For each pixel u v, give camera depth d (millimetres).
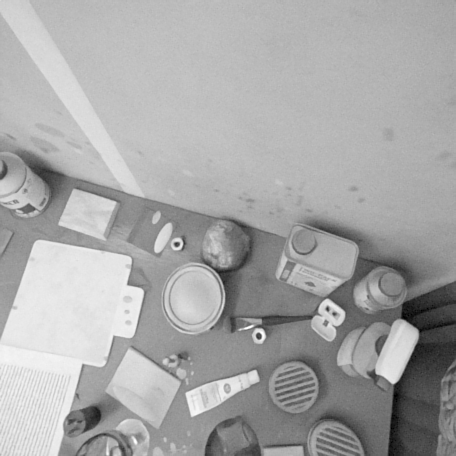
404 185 502
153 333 762
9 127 716
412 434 694
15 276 806
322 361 737
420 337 821
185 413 721
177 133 548
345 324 754
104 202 830
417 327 863
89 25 406
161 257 805
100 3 375
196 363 744
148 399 727
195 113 489
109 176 792
